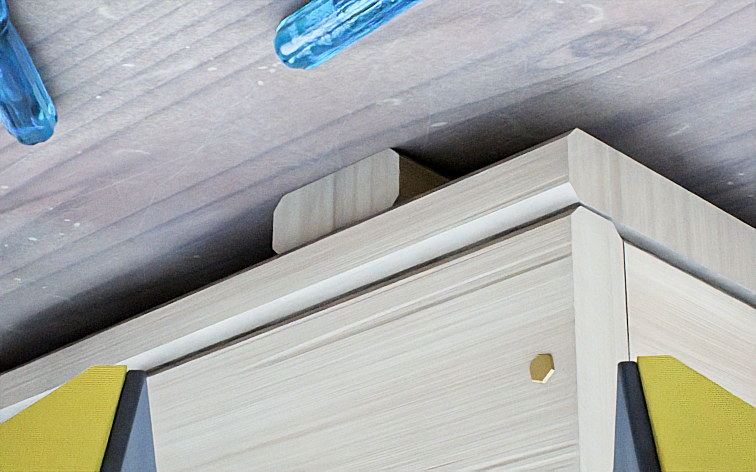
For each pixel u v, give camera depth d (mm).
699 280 358
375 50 347
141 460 174
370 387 356
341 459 355
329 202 392
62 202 410
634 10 332
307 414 367
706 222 366
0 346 493
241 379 387
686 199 363
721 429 163
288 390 374
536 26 338
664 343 341
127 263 441
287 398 373
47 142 383
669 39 341
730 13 332
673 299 348
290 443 368
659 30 338
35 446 164
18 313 471
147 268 443
